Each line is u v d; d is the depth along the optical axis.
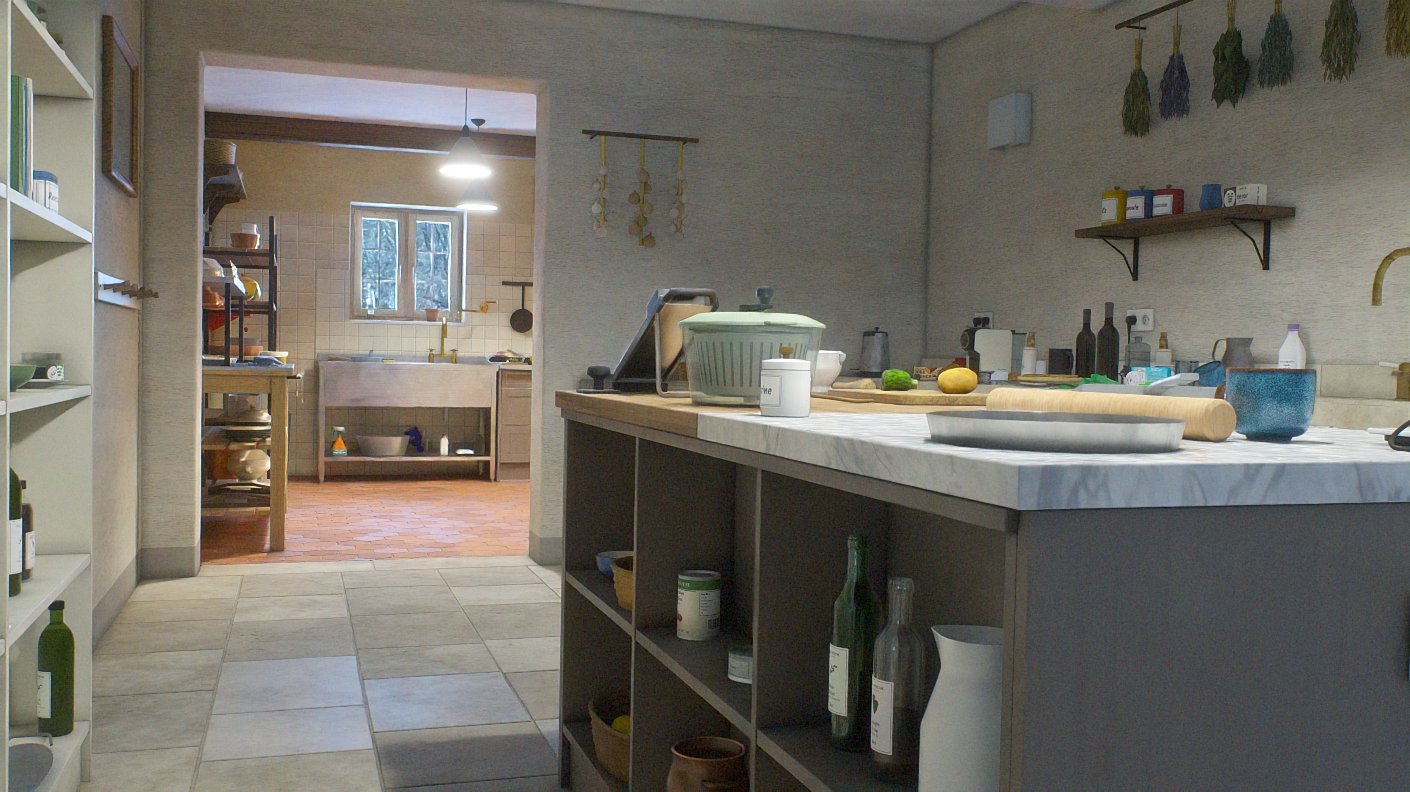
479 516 7.502
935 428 1.266
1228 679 1.107
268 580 5.287
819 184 6.179
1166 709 1.087
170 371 5.282
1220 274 4.353
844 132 6.211
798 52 6.118
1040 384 4.919
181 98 5.256
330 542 6.367
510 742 3.158
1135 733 1.078
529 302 10.180
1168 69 4.451
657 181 5.919
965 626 1.332
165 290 5.264
